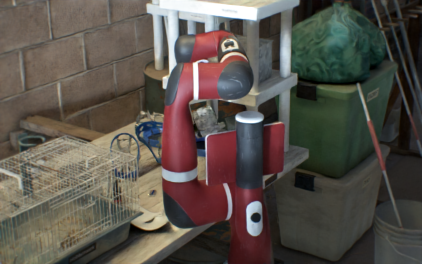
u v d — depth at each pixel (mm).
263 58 2754
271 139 2189
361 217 3809
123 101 4040
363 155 3678
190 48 2387
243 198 2168
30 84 3456
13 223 2270
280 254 3732
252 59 2587
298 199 3627
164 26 4137
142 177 2729
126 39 3959
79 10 3625
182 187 2130
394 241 3255
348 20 3312
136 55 4041
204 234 3299
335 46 3288
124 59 3967
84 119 3811
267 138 2182
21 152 2486
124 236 2274
